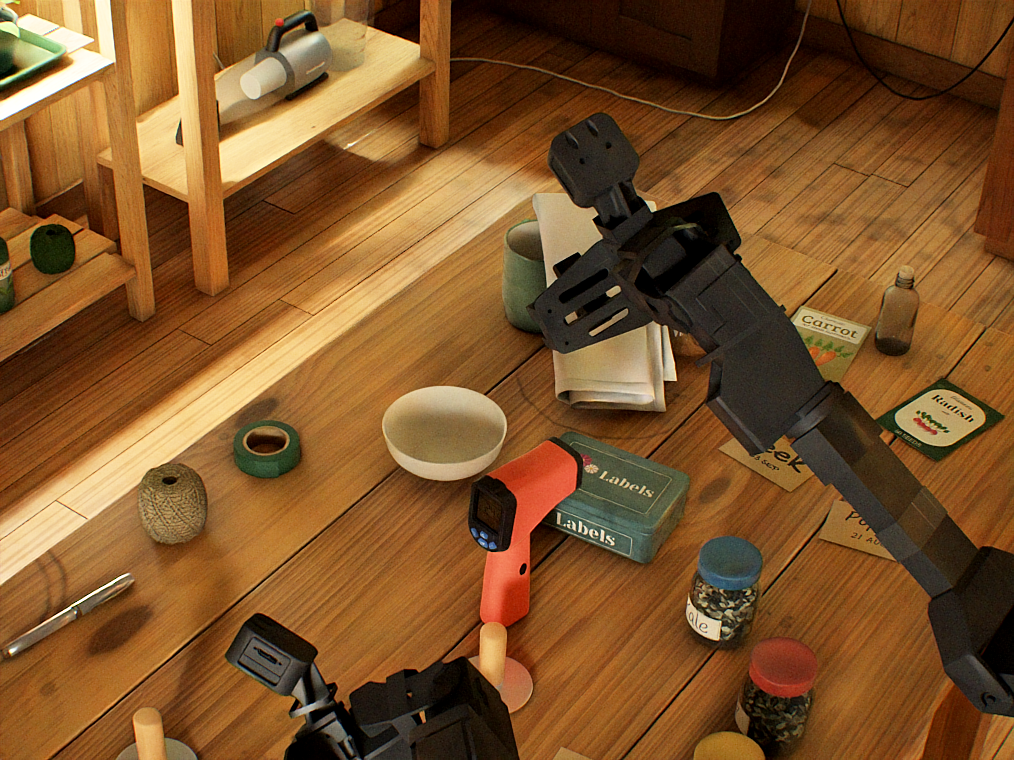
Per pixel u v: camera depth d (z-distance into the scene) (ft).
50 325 9.676
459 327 6.250
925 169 12.034
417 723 3.588
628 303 3.883
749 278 3.513
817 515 5.513
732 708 4.864
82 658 4.935
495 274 6.520
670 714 4.841
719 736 4.416
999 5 12.368
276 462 5.541
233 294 10.589
